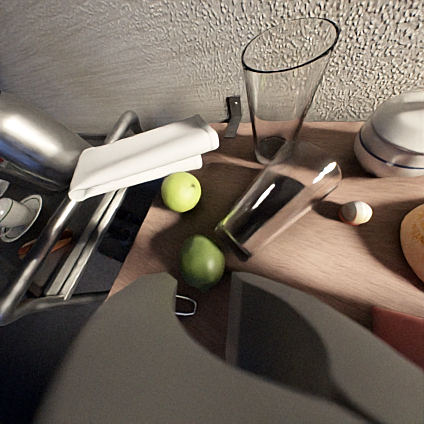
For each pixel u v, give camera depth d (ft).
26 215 1.428
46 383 3.566
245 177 0.901
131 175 0.736
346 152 0.790
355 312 0.551
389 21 0.568
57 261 1.193
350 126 0.841
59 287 1.094
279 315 0.192
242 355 0.251
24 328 4.331
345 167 0.762
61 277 1.094
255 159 0.931
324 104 0.878
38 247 0.804
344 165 0.767
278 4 0.613
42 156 1.030
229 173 0.944
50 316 4.247
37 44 1.116
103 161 0.779
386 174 0.619
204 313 0.684
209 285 0.607
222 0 0.651
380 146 0.571
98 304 3.983
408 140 0.511
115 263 4.332
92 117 1.718
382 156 0.580
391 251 0.589
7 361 4.073
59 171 1.139
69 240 1.184
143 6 0.747
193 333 0.666
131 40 0.898
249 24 0.688
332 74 0.751
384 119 0.560
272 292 0.209
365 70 0.702
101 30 0.901
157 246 0.885
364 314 0.543
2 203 1.412
